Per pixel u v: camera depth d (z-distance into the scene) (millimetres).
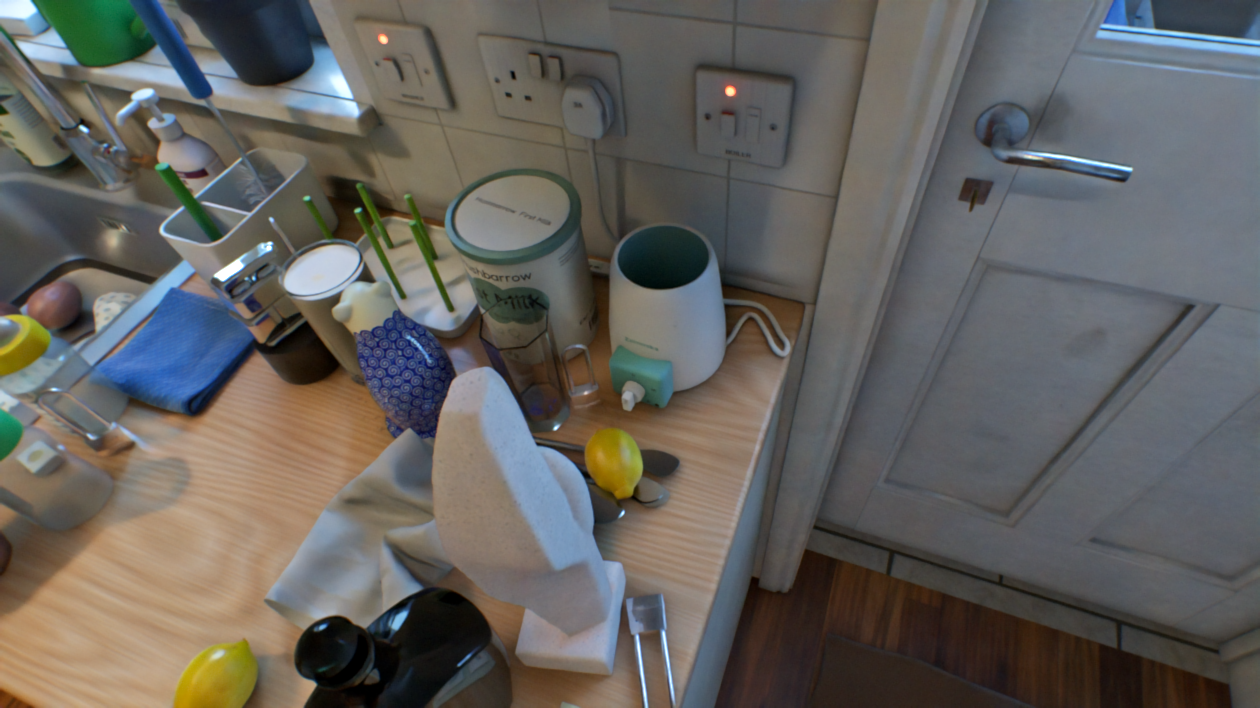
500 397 290
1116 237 748
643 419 664
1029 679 1313
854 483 1353
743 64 556
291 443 669
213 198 783
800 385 843
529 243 589
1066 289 845
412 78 683
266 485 641
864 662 1330
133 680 538
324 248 637
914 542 1455
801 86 552
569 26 586
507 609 557
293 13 755
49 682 540
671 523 596
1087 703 1282
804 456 970
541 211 615
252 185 826
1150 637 1349
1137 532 1178
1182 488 1051
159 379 711
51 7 780
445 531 317
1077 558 1276
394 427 656
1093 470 1065
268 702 522
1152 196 699
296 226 802
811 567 1471
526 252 580
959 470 1224
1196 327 804
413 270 808
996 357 977
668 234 646
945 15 466
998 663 1333
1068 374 953
